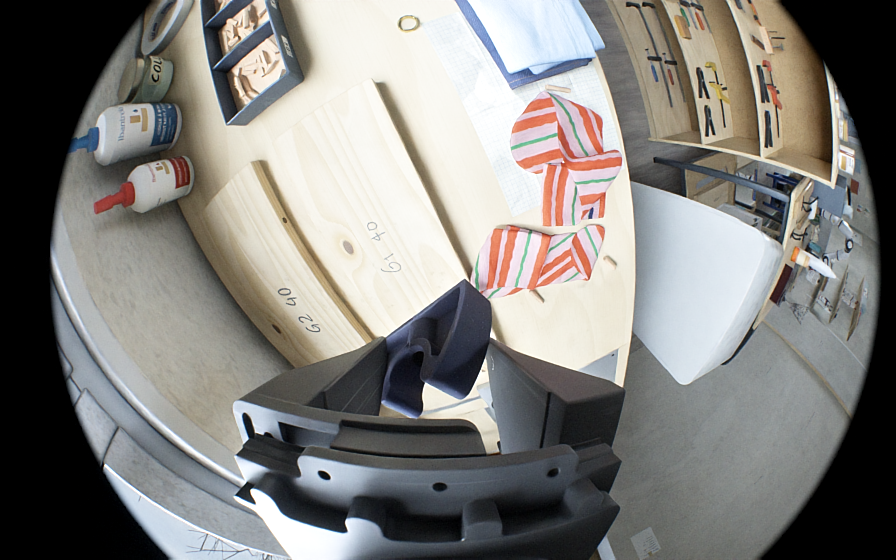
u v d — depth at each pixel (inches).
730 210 35.09
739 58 12.55
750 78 13.12
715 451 30.41
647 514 28.57
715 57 16.85
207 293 8.77
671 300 24.37
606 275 12.97
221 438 5.93
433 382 3.71
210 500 3.69
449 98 7.99
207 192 7.44
